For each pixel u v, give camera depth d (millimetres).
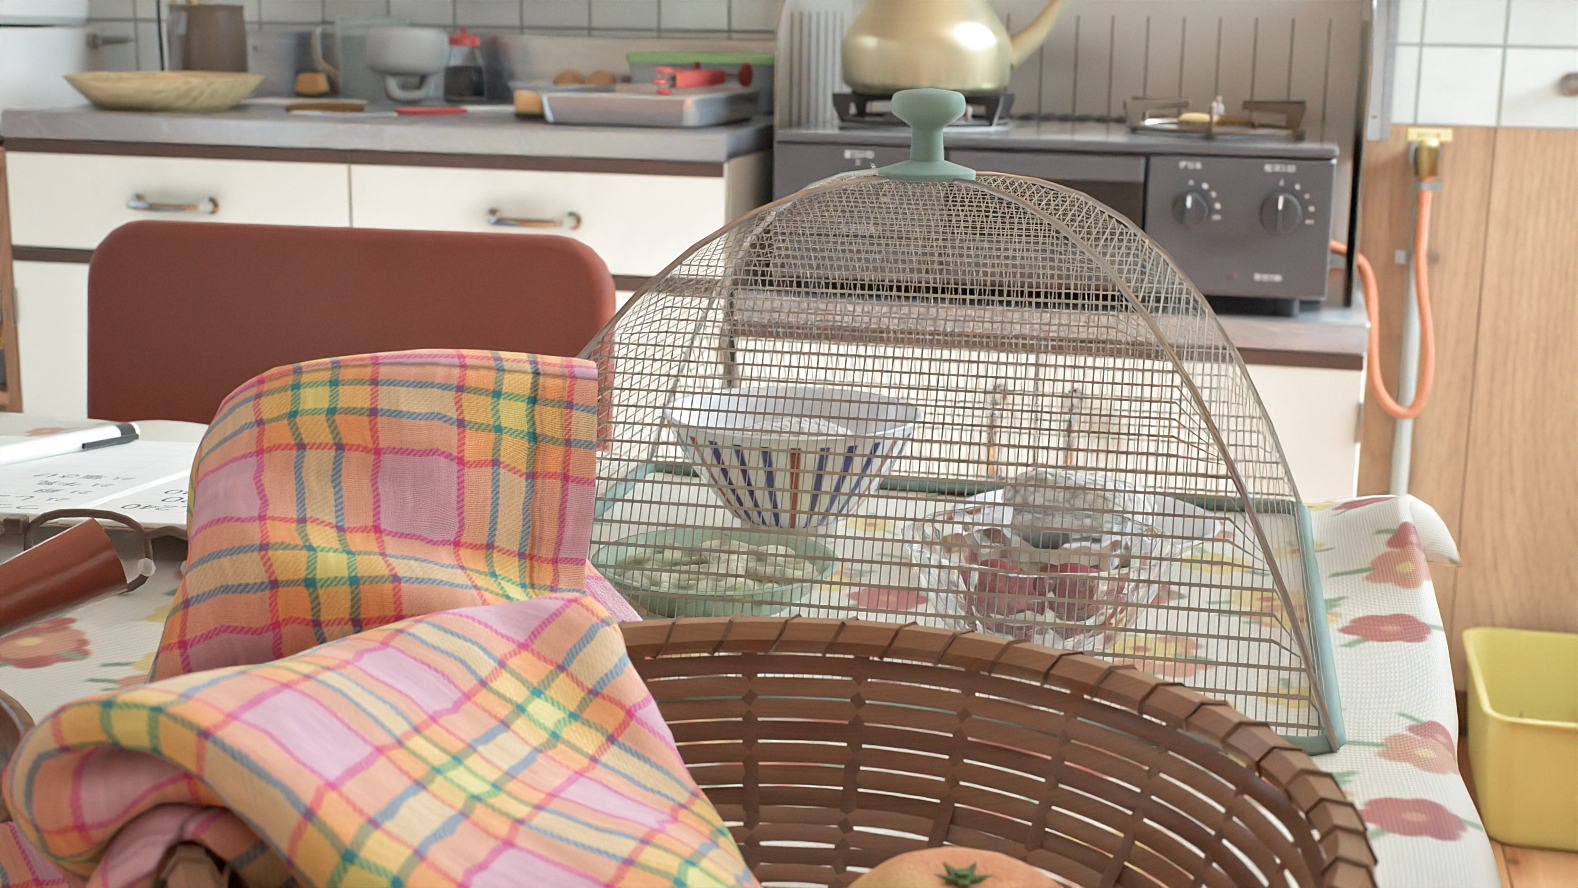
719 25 2735
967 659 544
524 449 599
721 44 2723
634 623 553
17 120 2403
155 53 2944
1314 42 2533
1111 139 2121
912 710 550
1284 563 888
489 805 437
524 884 412
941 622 806
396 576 561
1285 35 2540
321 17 2871
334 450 577
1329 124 2461
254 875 407
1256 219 2077
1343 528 906
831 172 2174
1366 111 2155
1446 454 2621
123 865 406
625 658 527
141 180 2382
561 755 486
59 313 2445
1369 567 847
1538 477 2599
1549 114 2507
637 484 1015
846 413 969
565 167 2251
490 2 2806
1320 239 2066
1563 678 2596
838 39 2593
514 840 427
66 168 2402
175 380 1318
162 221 1319
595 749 496
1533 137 2517
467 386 597
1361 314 2147
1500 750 2303
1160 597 844
